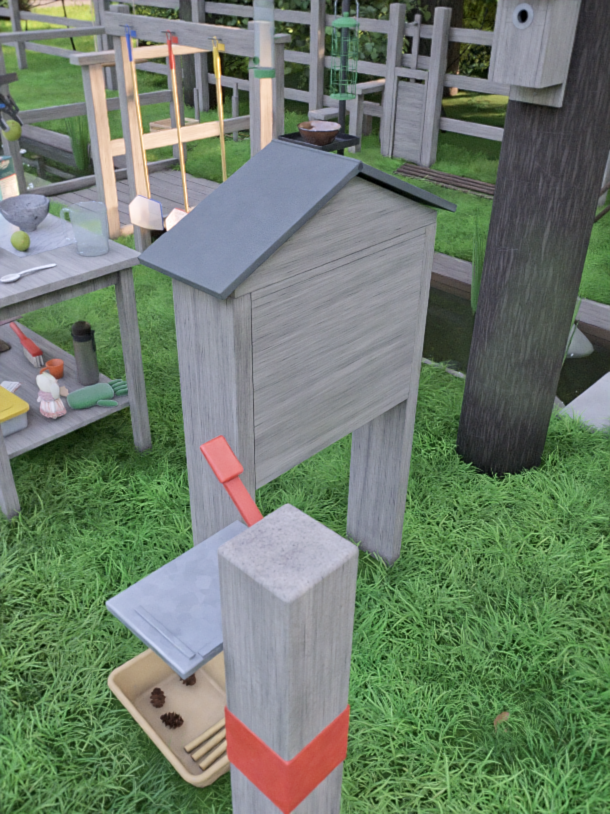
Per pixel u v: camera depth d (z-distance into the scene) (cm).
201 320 145.3
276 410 157.8
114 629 203.5
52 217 264.8
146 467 266.4
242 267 133.2
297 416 164.0
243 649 76.9
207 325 144.5
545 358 242.7
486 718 185.0
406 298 177.8
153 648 80.3
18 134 246.0
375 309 170.2
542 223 218.9
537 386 247.7
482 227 492.0
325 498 256.4
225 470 84.9
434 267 458.9
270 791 85.4
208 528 175.1
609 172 522.3
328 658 77.4
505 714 185.6
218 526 171.5
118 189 554.2
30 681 191.3
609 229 491.3
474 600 215.3
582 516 248.3
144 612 83.5
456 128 596.0
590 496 255.1
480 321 247.7
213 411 154.6
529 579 225.2
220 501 166.5
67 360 289.6
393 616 211.7
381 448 211.1
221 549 72.6
